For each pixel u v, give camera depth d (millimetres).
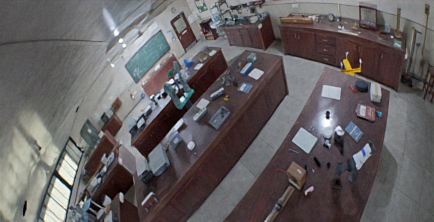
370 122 1287
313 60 3751
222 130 2551
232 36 6355
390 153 1432
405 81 1653
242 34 5726
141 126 4159
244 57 3709
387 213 1039
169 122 4493
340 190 1147
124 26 2533
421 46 1054
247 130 2969
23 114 400
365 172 1061
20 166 546
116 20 1603
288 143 1814
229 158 2886
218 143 2614
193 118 3163
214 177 2790
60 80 998
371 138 1189
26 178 935
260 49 5479
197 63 5024
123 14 1674
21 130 424
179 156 2656
